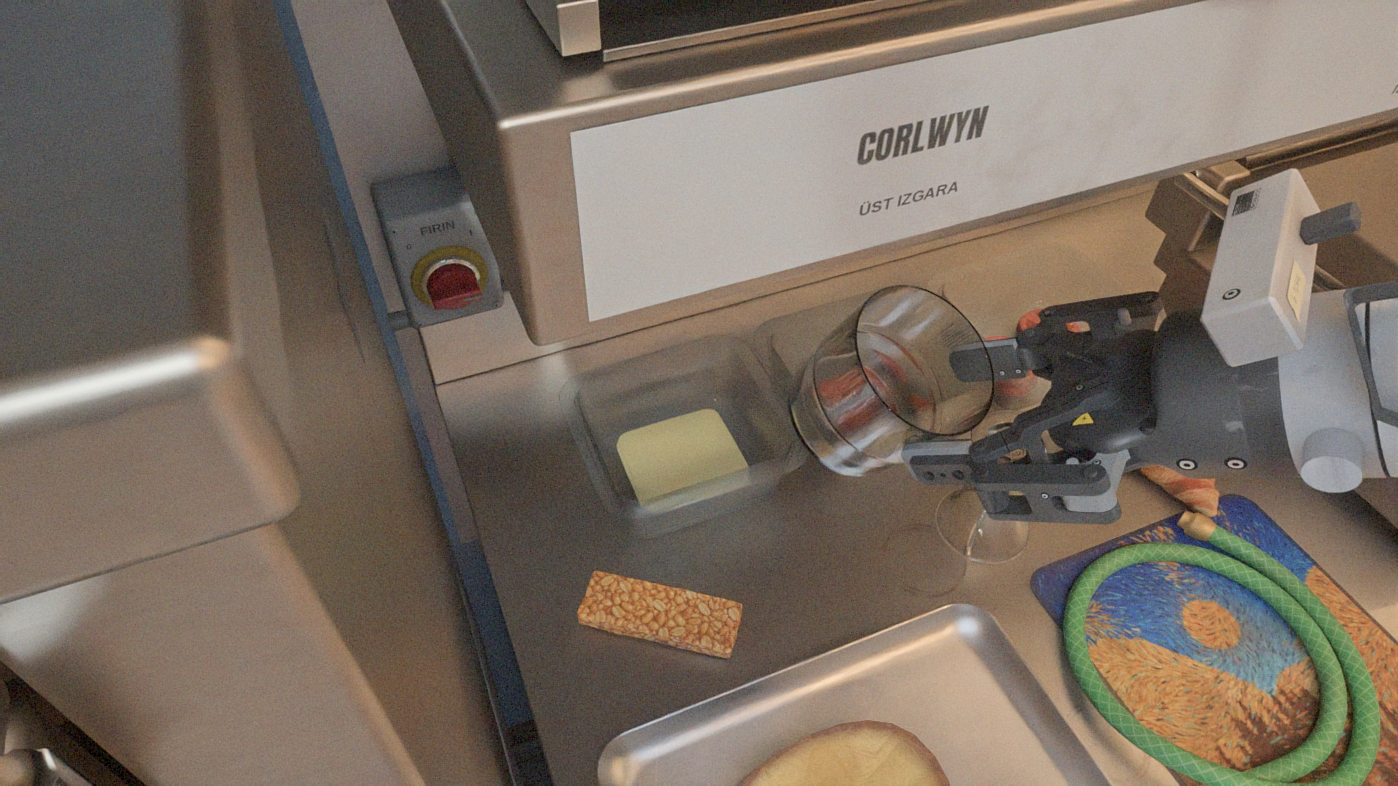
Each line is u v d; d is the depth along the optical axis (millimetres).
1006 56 291
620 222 278
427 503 691
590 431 820
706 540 740
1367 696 634
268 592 132
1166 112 341
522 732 1469
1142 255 997
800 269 323
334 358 285
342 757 173
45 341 88
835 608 698
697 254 299
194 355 89
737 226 297
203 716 147
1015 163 328
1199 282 832
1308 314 351
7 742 129
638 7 278
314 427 193
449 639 453
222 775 161
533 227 267
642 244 287
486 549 734
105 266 96
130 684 135
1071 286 960
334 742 168
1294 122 376
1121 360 420
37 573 98
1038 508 399
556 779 609
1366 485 735
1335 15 340
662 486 756
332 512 182
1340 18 342
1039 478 392
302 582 136
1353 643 663
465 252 716
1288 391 346
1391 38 362
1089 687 636
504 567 722
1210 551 715
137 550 101
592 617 676
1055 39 294
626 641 679
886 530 748
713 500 768
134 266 96
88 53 129
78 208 103
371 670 172
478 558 1104
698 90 257
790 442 812
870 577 717
